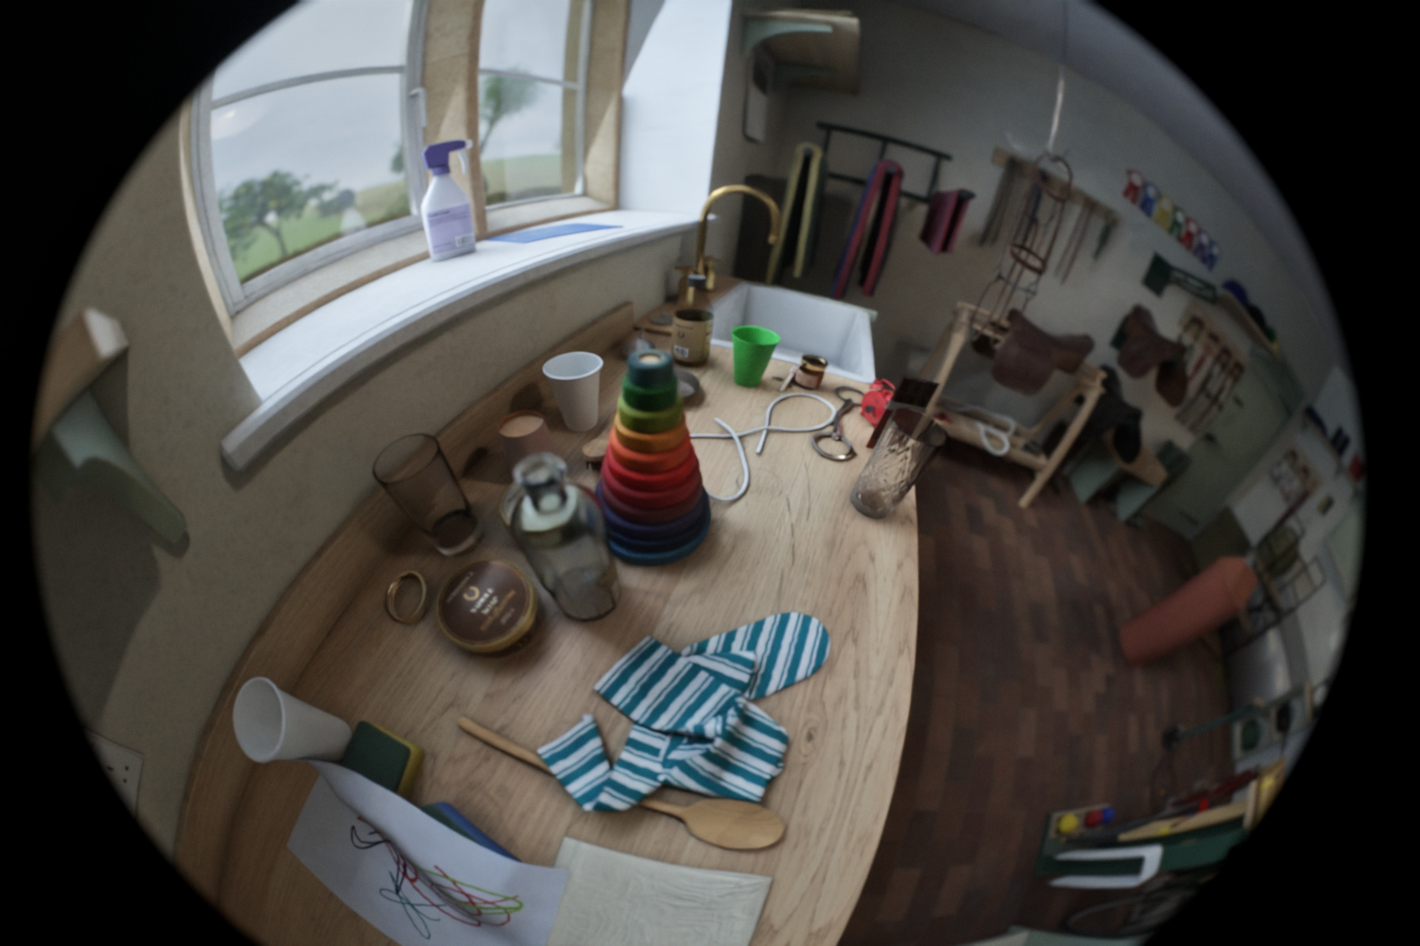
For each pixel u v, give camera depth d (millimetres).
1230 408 913
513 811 213
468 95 332
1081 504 1868
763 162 1230
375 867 128
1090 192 797
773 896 174
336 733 198
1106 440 1709
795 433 585
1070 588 1390
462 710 270
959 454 2060
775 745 267
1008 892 438
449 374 406
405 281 399
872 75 854
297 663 239
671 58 535
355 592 323
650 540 378
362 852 134
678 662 317
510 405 517
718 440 557
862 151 1231
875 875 625
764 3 423
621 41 478
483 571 337
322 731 180
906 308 1820
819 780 255
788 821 228
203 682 123
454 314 340
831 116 1124
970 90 709
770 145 1212
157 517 88
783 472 521
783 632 357
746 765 258
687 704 299
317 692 238
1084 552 1566
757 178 1251
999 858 568
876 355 2116
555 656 323
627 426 305
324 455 271
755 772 253
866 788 247
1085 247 1045
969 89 706
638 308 827
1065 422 1780
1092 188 772
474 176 490
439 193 389
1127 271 974
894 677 326
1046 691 1027
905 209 1396
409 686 274
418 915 104
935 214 1093
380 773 186
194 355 106
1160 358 895
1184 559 1550
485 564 343
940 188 1228
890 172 813
